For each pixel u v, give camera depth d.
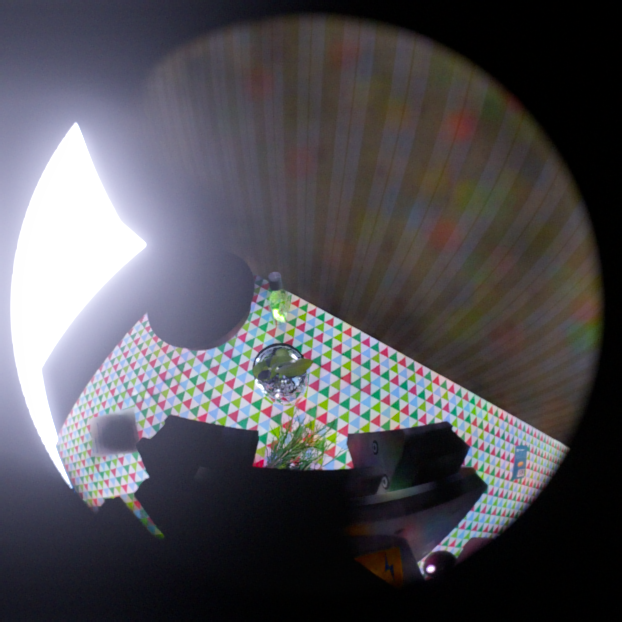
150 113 0.357
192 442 0.055
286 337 0.413
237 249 0.690
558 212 0.120
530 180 0.129
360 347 0.405
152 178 0.661
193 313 0.375
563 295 0.170
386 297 0.457
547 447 0.219
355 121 0.220
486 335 0.341
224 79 0.225
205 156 0.423
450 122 0.151
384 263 0.393
